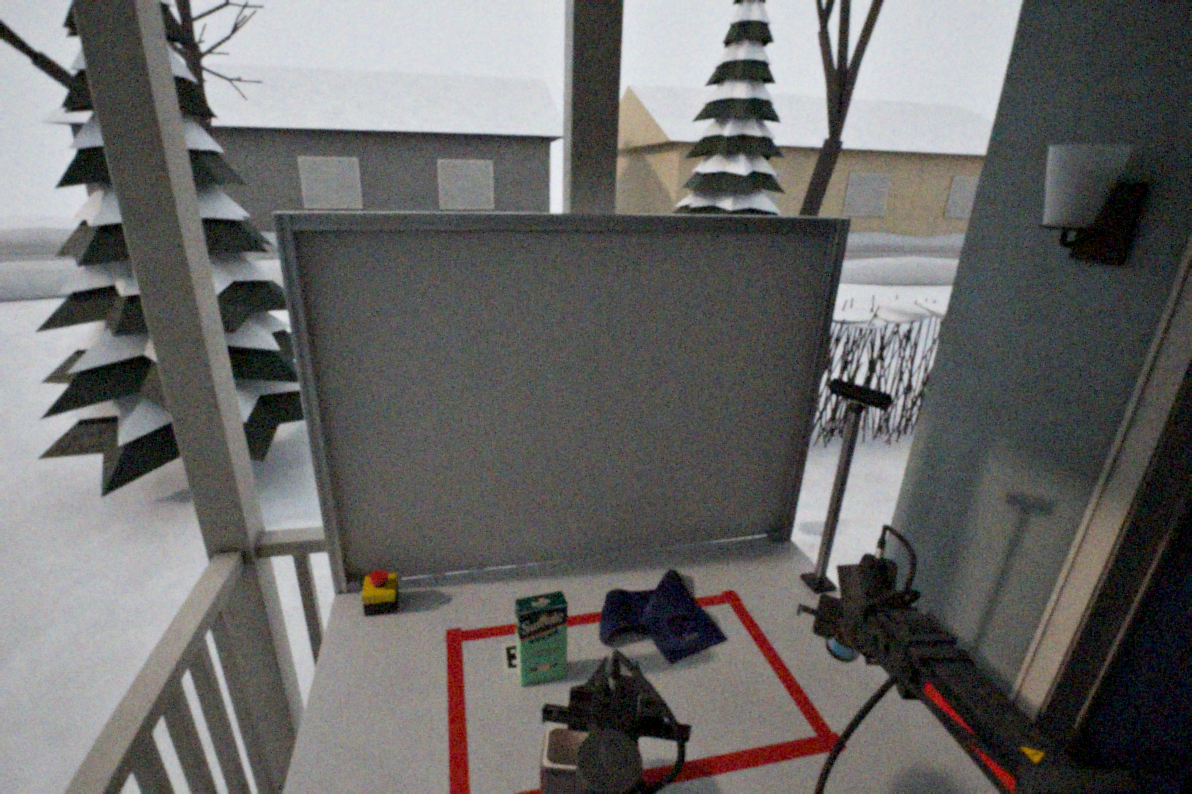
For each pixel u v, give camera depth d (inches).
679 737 19.20
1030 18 49.94
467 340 45.13
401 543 50.34
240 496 49.40
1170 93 39.68
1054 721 52.69
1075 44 46.27
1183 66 38.49
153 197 39.99
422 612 47.66
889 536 71.00
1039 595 51.83
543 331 46.22
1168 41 39.27
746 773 34.98
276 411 145.30
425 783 33.97
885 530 31.08
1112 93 43.76
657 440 52.25
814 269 49.51
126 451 121.44
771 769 35.24
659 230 45.31
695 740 37.06
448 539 51.23
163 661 39.05
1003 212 53.74
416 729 37.37
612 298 46.48
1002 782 18.39
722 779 34.60
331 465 46.37
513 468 50.07
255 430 134.88
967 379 58.67
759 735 37.47
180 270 41.99
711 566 54.30
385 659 42.83
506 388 47.28
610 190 45.94
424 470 48.31
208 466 47.66
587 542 54.66
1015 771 16.69
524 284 44.53
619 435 51.20
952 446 60.92
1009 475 54.40
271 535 53.32
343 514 48.14
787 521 57.72
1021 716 19.52
